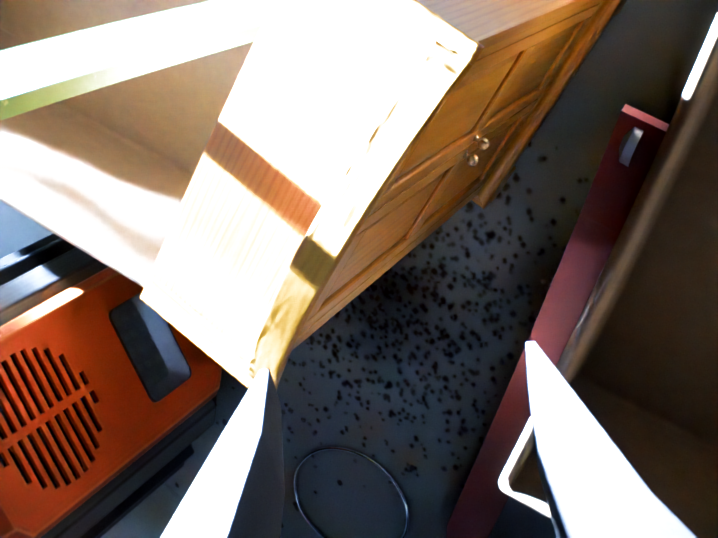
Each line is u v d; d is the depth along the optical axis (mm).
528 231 318
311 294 169
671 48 276
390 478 381
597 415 308
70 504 303
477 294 335
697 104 222
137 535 473
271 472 151
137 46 185
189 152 364
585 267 256
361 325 362
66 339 322
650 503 123
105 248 308
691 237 289
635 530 120
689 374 305
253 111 173
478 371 346
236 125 176
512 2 196
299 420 393
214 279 192
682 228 289
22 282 329
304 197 175
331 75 164
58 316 322
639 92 285
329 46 162
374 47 158
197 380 369
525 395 294
